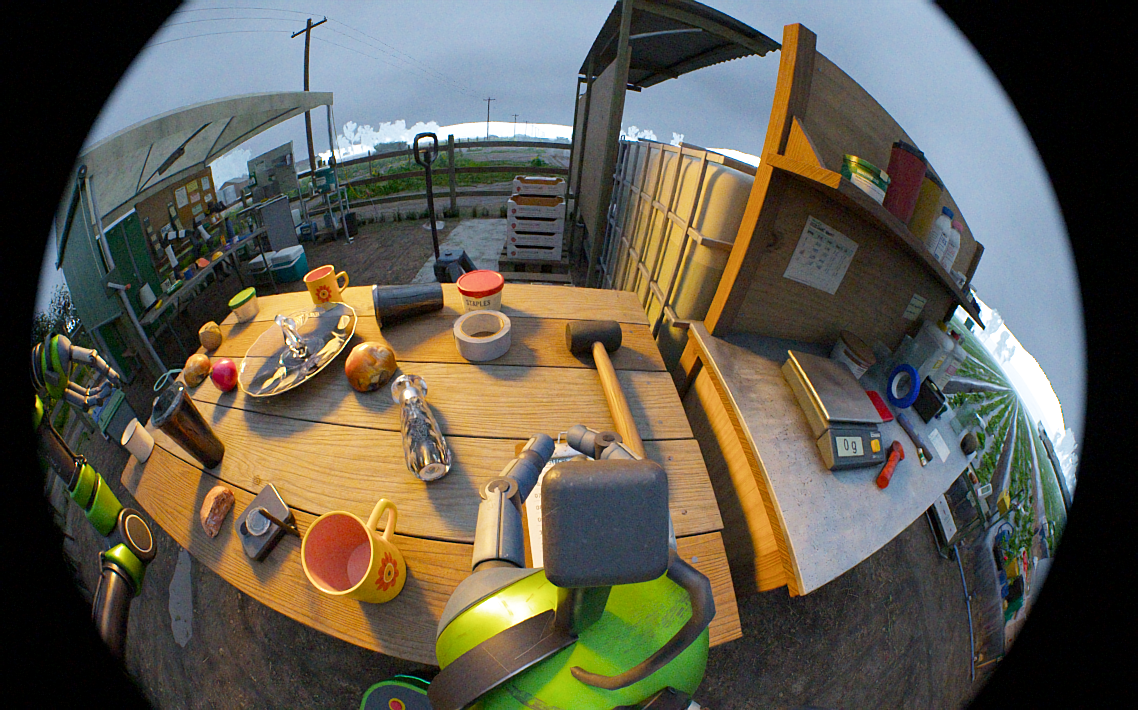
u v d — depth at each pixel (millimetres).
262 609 554
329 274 595
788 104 254
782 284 525
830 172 217
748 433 414
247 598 551
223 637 350
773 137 315
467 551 312
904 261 425
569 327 558
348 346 552
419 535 317
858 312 562
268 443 358
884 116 198
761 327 609
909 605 526
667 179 720
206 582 480
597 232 1569
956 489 820
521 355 572
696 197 543
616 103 1060
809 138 259
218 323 1822
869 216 264
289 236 2761
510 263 2426
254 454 336
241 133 1588
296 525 281
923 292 477
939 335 430
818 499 322
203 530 207
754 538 389
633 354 603
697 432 633
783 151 315
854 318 577
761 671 597
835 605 722
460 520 340
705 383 612
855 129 252
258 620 510
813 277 503
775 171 343
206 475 273
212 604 427
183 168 1160
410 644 217
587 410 489
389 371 482
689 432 469
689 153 542
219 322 1835
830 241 437
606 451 155
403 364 528
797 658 592
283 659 444
